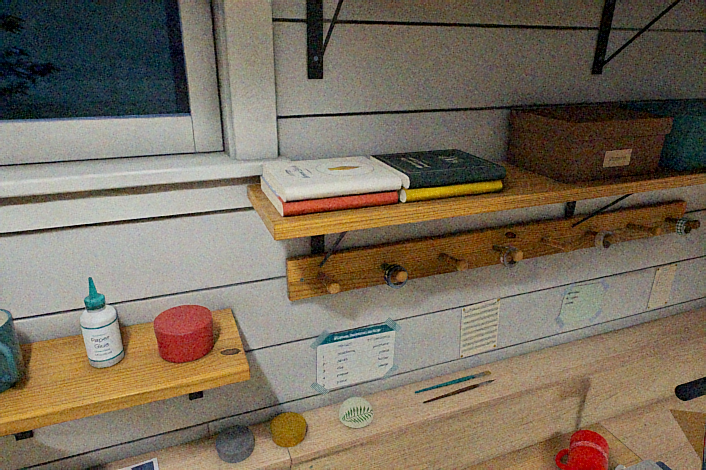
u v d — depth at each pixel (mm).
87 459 855
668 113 900
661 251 1250
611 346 1225
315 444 917
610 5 915
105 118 732
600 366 1149
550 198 769
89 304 662
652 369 1249
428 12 794
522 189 773
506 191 762
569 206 1064
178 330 693
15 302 719
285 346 925
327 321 940
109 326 676
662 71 1030
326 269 876
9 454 799
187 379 672
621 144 821
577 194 787
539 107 945
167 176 701
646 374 1247
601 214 1093
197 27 727
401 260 931
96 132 727
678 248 1272
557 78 936
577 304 1199
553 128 808
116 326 689
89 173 670
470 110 890
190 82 750
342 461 950
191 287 813
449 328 1069
